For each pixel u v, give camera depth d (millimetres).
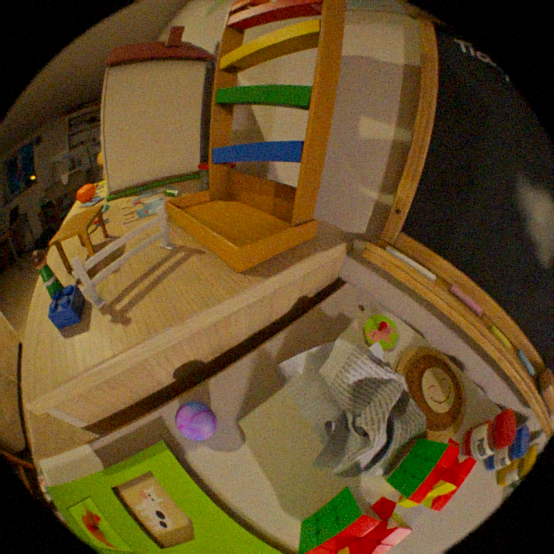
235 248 169
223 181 307
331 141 252
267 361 204
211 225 238
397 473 97
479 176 110
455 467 56
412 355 215
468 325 143
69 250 188
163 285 161
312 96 121
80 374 84
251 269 190
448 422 132
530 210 60
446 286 189
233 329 203
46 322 100
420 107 116
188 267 183
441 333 233
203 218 254
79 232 138
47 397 59
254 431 146
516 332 108
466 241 159
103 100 177
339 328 247
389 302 299
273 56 127
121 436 112
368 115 185
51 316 91
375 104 167
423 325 258
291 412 163
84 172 1140
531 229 67
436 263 200
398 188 202
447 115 99
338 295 296
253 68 250
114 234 225
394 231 233
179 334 138
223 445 132
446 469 60
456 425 127
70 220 157
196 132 411
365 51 108
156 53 157
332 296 293
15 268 1077
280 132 310
